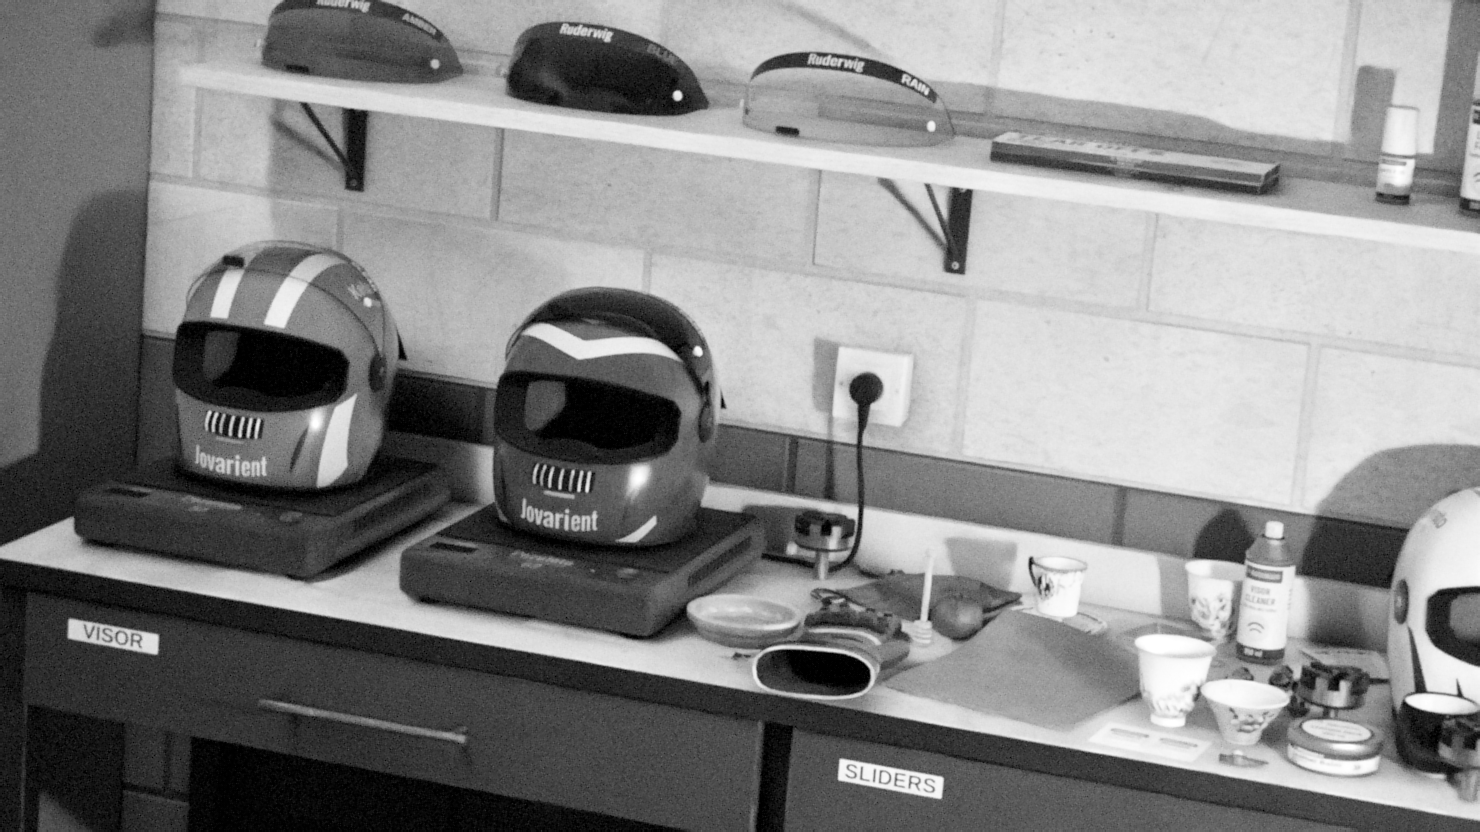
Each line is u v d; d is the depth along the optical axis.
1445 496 3.770
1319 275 4.003
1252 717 3.624
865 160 3.893
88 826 4.557
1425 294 3.969
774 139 3.953
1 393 4.185
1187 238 4.044
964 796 3.656
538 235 4.304
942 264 4.143
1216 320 4.052
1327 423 4.031
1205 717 3.736
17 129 4.130
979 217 4.118
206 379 4.121
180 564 3.995
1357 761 3.570
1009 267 4.118
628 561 3.911
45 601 3.967
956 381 4.164
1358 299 3.994
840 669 3.761
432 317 4.366
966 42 4.085
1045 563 3.991
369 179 4.360
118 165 4.374
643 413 4.148
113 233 4.388
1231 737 3.649
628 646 3.821
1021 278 4.116
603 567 3.889
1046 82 4.064
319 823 4.553
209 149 4.423
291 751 3.901
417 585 3.901
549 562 3.892
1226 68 3.994
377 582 3.987
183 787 4.605
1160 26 4.009
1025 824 3.640
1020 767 3.632
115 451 4.477
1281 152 3.994
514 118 4.018
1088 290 4.093
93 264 4.351
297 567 3.945
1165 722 3.694
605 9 4.219
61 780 4.469
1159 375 4.084
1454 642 3.664
